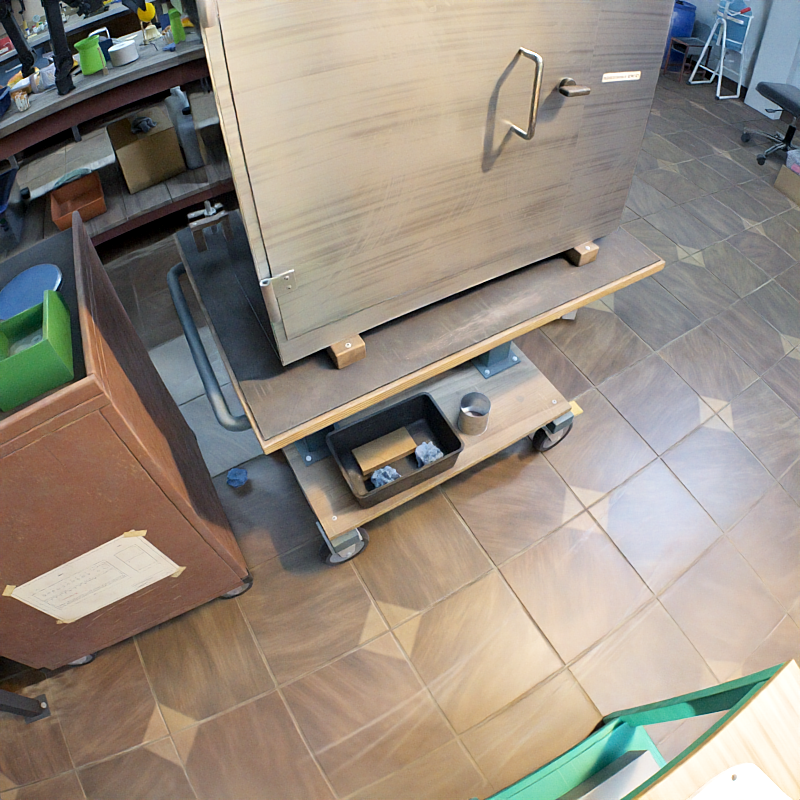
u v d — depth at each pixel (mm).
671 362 1594
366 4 387
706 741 413
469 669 1064
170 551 814
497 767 927
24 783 808
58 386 529
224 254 875
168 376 1569
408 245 638
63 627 800
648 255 874
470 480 1353
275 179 478
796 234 2113
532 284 818
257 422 662
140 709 976
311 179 500
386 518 1291
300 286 595
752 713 418
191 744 939
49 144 2855
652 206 2158
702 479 1336
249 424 701
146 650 1065
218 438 1431
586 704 1002
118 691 996
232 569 973
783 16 2535
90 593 772
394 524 1281
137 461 630
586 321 1701
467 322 767
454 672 1061
